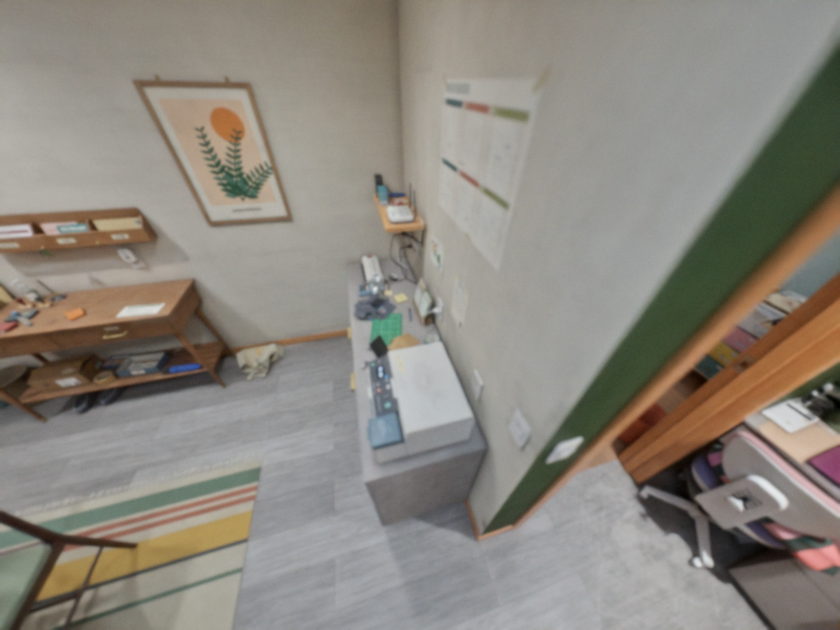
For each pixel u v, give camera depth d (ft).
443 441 3.380
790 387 3.227
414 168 4.983
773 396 3.378
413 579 4.366
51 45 3.754
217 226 5.714
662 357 1.701
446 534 4.813
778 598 3.831
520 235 2.102
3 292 5.373
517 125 1.921
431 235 4.576
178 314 5.667
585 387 1.690
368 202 6.210
